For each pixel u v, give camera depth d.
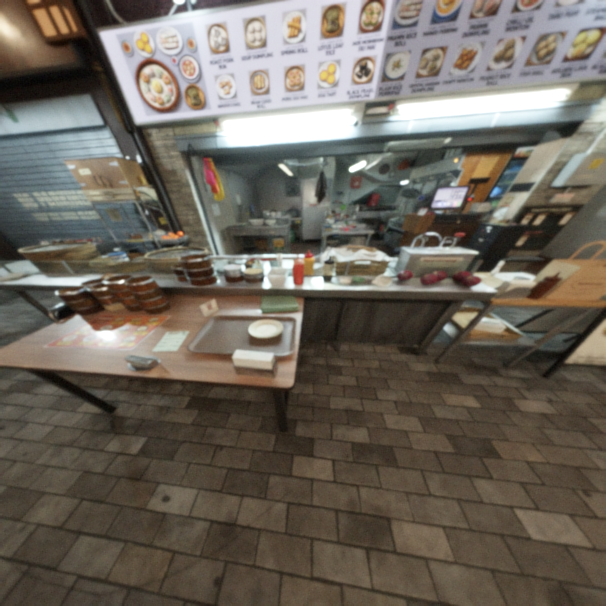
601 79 1.511
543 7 1.334
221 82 1.736
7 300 2.950
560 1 1.313
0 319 2.465
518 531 0.777
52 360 0.776
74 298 1.014
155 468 1.005
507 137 2.481
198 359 0.752
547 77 1.530
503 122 1.774
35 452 1.093
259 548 0.761
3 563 0.752
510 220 2.125
